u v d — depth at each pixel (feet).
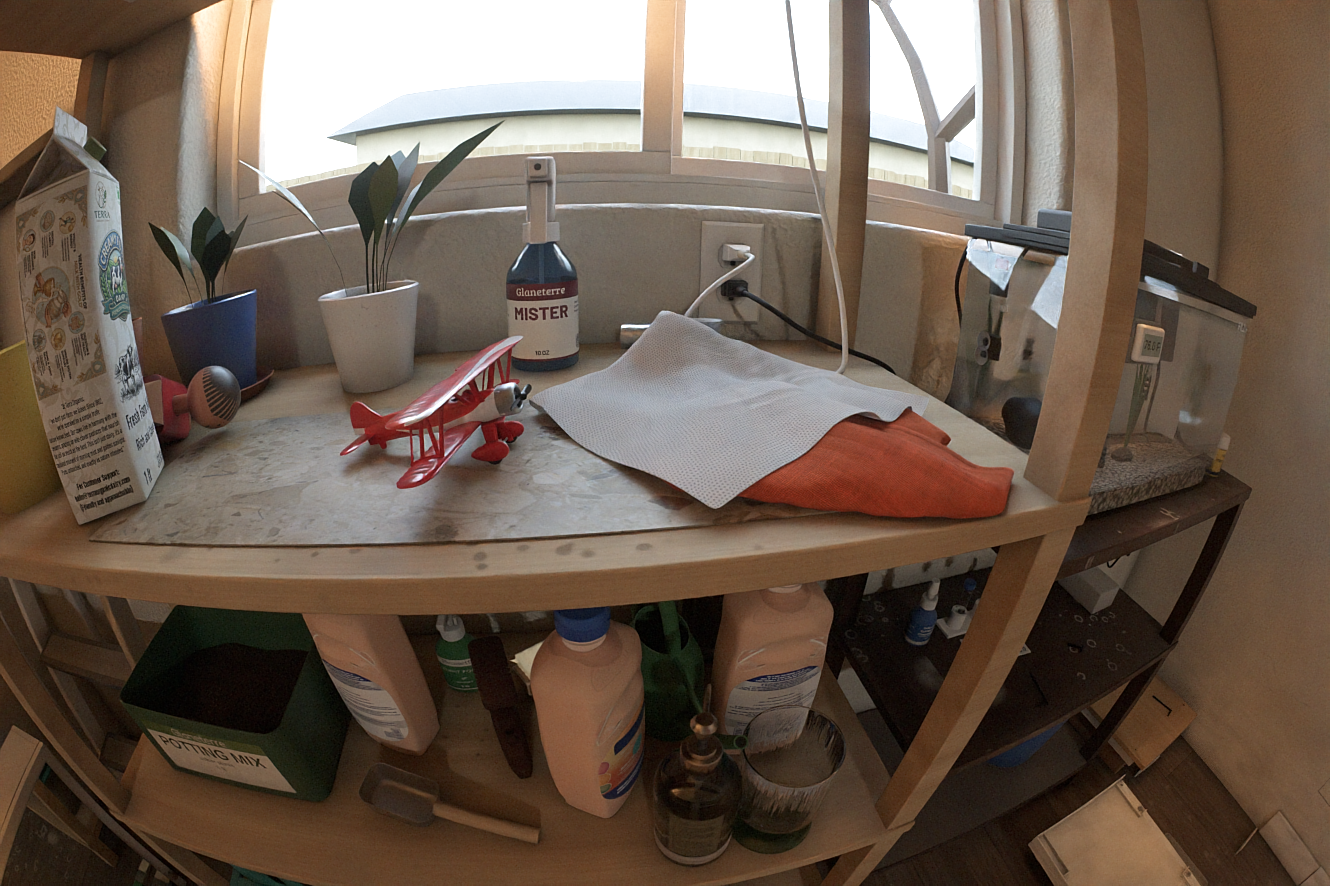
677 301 1.870
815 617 1.484
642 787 1.608
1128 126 0.569
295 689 1.334
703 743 1.163
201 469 0.862
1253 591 2.169
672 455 0.915
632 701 1.348
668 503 0.845
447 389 0.799
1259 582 2.122
